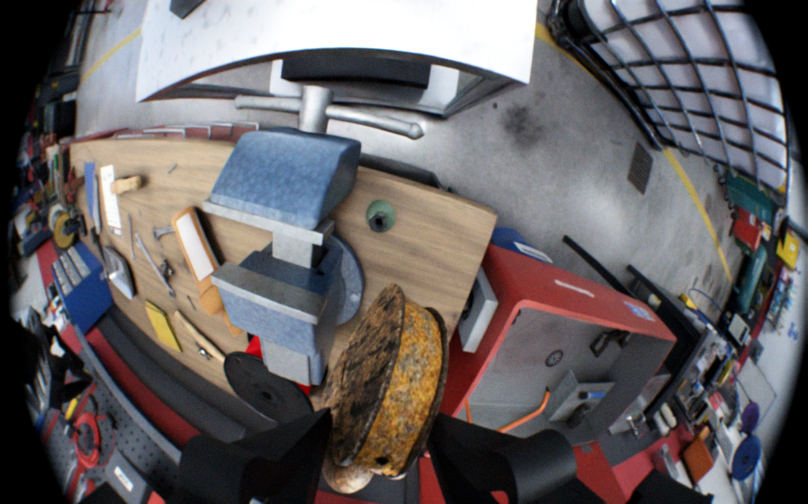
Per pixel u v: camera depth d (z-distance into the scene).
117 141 0.236
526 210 1.232
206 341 0.450
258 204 0.153
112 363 0.334
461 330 0.500
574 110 0.982
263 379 0.341
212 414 0.499
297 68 0.749
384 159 1.048
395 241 0.353
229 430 0.492
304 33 0.246
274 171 0.164
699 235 1.189
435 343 0.100
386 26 0.249
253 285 0.192
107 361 0.318
